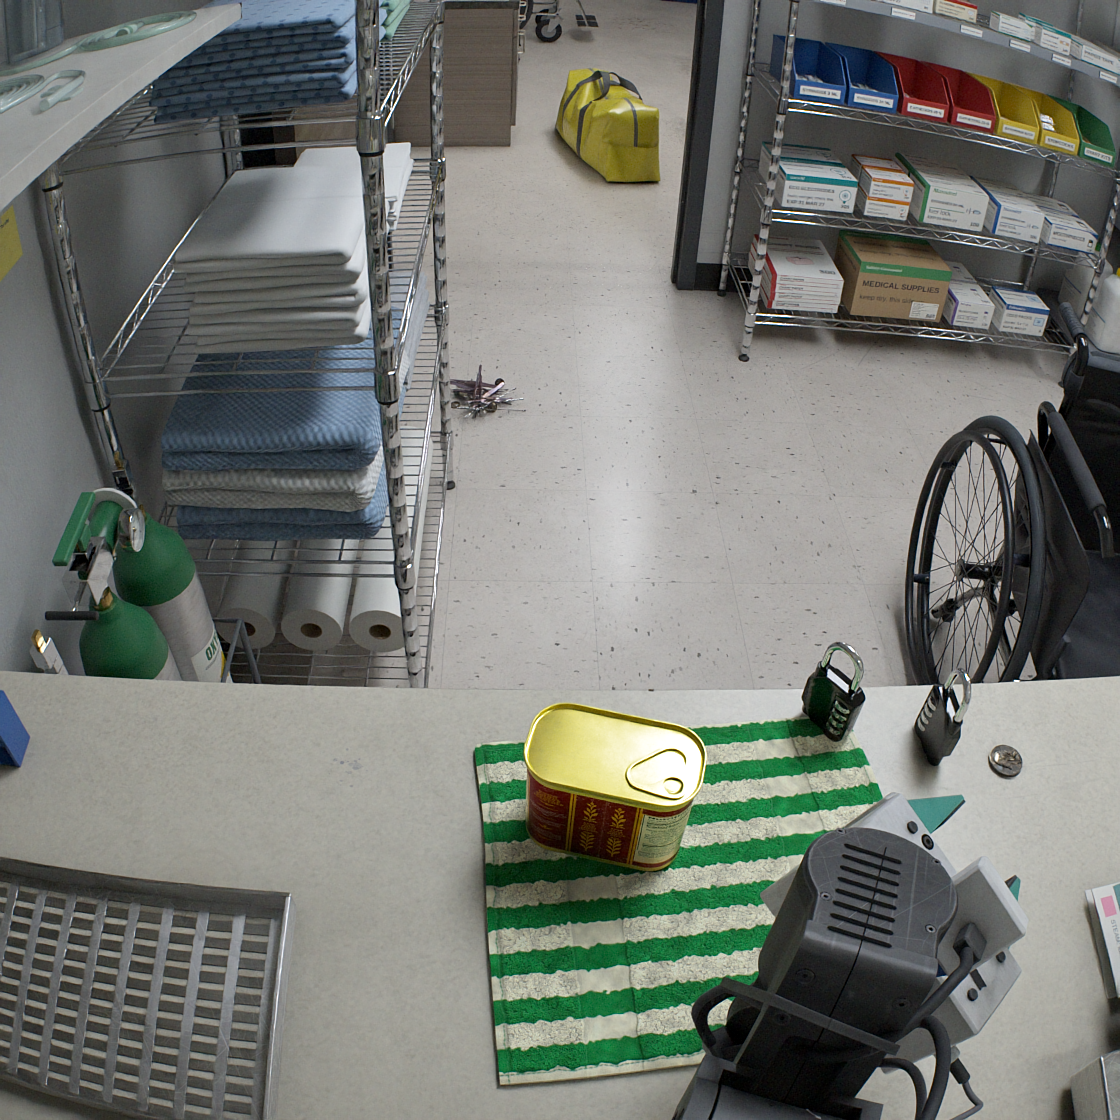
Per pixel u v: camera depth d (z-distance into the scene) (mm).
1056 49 1978
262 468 1309
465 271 3073
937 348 2863
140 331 1347
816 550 2142
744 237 2904
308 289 1111
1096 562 1551
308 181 1213
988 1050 474
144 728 634
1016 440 1493
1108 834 584
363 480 1310
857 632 1961
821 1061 275
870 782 619
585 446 2389
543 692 675
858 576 2085
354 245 1089
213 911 536
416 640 1478
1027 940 529
